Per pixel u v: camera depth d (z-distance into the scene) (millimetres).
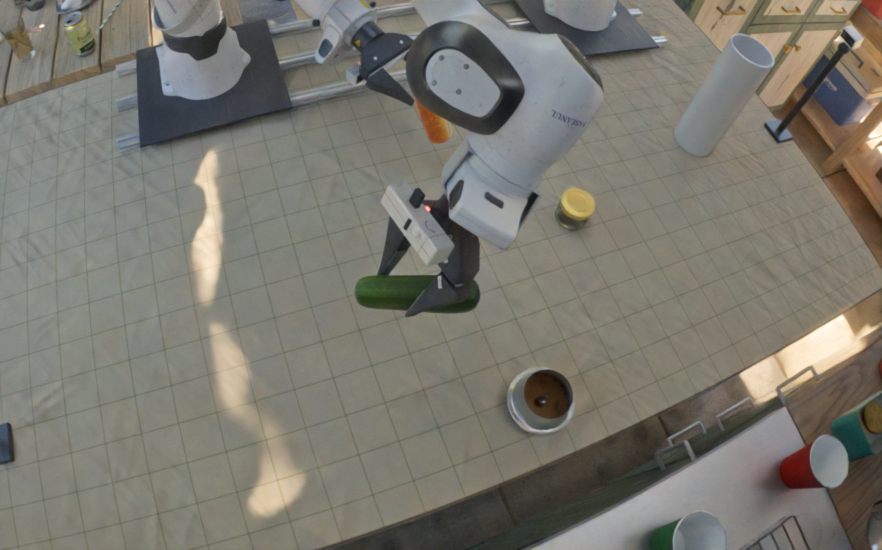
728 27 1698
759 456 753
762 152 1100
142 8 1356
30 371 714
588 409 784
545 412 774
